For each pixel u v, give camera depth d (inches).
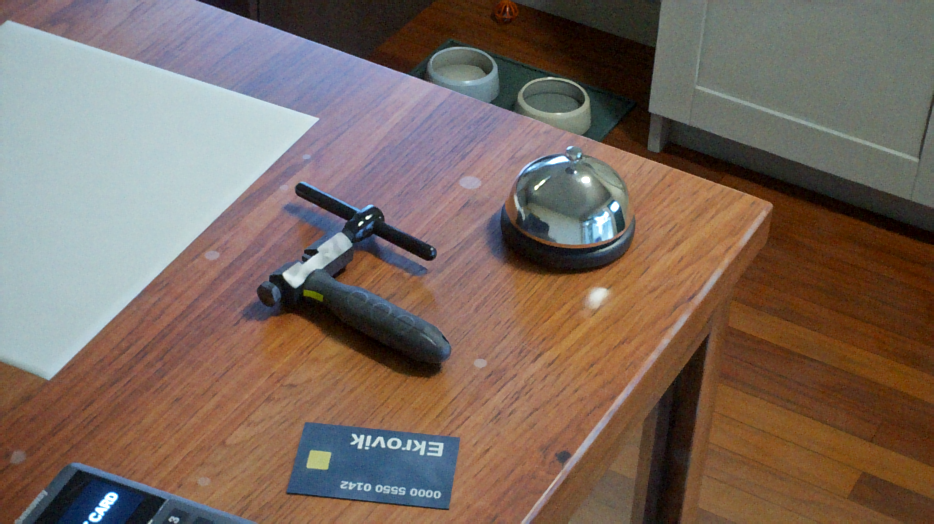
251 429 38.09
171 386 39.04
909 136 100.51
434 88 49.01
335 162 46.02
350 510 36.35
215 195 44.64
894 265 102.88
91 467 35.33
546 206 42.40
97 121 46.99
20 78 48.46
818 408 92.94
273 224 43.82
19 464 36.96
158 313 40.96
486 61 115.95
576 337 40.95
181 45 50.18
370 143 46.77
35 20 50.89
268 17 105.62
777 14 100.66
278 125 47.22
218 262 42.54
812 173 107.67
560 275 42.73
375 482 36.96
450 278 42.46
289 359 39.91
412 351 39.56
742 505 87.15
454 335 40.82
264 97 48.27
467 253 43.25
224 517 34.35
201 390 38.98
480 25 122.10
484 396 39.24
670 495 50.45
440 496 36.73
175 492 36.53
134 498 34.57
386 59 118.10
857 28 98.54
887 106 100.20
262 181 45.22
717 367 48.41
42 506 34.35
